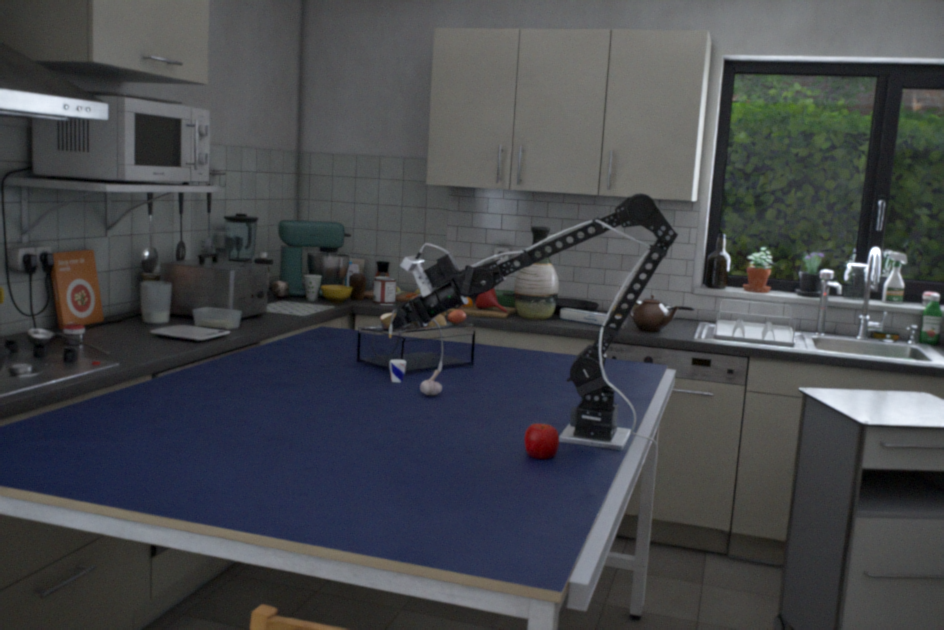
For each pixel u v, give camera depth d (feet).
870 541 8.706
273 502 5.276
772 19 12.919
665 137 12.445
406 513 5.227
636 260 13.895
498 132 13.129
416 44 14.522
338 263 13.834
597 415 6.795
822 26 12.738
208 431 6.590
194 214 12.625
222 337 10.189
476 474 5.985
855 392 9.771
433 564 4.564
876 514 8.668
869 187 13.344
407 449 6.439
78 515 5.179
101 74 10.090
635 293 6.754
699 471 12.103
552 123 12.881
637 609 10.355
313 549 4.711
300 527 4.933
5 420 7.195
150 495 5.273
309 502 5.309
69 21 8.809
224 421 6.868
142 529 5.059
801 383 11.569
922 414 8.936
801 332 13.055
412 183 14.811
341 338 10.519
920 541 8.750
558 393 8.415
